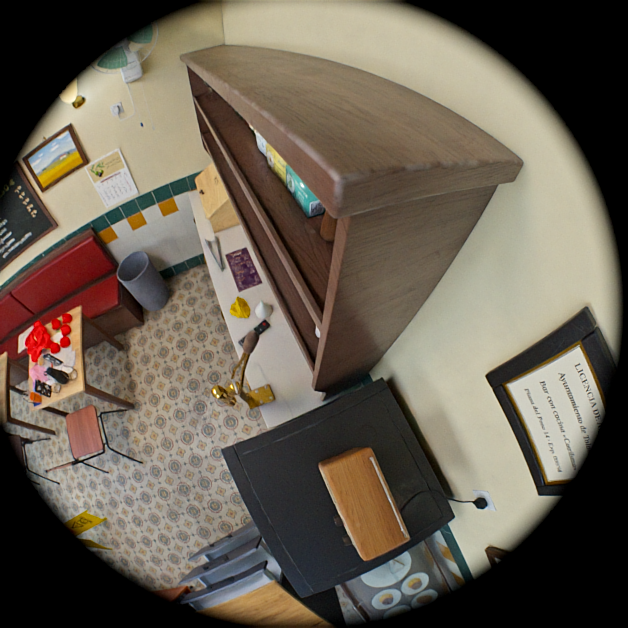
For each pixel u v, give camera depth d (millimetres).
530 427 317
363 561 530
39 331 1360
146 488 1585
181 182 1811
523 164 225
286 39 539
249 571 844
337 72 345
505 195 278
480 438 490
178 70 1066
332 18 344
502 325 370
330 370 678
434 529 565
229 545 1313
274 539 576
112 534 1286
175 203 1941
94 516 1301
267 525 600
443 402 616
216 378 2098
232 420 1933
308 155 178
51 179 1117
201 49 979
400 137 195
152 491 1580
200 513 1534
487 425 459
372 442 731
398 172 169
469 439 534
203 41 958
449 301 491
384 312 481
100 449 1327
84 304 1874
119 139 1254
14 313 1549
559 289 240
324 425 761
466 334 469
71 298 1909
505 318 359
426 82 290
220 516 1536
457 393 548
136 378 2059
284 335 1318
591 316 185
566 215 194
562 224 206
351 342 545
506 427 399
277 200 651
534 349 286
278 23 512
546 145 177
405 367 765
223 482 1682
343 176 158
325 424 762
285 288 878
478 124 257
